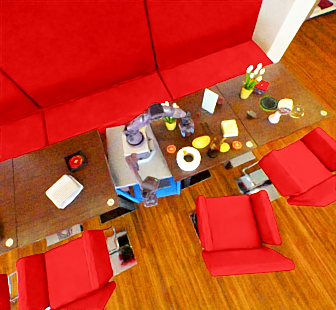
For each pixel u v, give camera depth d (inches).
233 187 85.25
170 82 76.58
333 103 101.21
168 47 72.68
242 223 48.14
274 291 68.79
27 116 73.01
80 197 45.35
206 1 64.09
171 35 69.20
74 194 44.25
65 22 54.08
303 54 117.30
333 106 100.42
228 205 50.07
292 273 70.78
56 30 54.79
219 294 69.25
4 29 50.36
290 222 78.07
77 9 52.74
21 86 63.88
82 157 49.29
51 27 53.79
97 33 59.44
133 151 46.85
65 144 51.69
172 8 61.88
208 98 49.07
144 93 74.85
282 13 73.00
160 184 77.52
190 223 79.86
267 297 68.17
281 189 52.69
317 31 125.36
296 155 55.13
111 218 81.92
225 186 85.62
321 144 52.02
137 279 72.48
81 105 73.90
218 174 88.12
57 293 44.16
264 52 88.87
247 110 53.30
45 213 44.19
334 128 94.99
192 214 80.84
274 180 53.79
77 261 46.71
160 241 77.57
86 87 73.23
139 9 58.61
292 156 55.06
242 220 48.43
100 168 48.22
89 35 59.03
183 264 73.77
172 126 49.36
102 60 66.96
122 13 57.67
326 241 74.56
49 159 50.02
